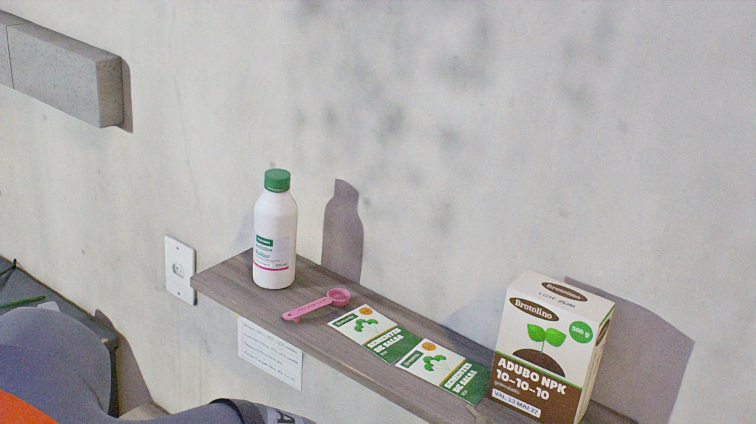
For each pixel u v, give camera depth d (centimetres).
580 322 86.5
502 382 95.1
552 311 87.9
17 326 61.9
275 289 113.8
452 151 100.1
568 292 90.4
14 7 149.0
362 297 114.2
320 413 132.9
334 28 105.1
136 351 162.4
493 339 105.8
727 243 83.1
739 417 88.5
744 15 75.2
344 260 117.9
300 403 135.3
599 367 97.3
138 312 157.1
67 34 141.6
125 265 154.5
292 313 106.4
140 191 143.6
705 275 85.6
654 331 91.3
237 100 120.7
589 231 92.2
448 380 99.0
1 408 54.7
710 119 80.1
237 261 119.5
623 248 90.3
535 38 88.6
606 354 96.1
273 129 118.1
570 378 89.7
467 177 100.0
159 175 138.6
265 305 110.0
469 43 93.8
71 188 157.4
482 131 96.6
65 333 63.6
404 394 96.3
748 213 80.8
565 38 86.5
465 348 105.8
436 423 93.9
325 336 105.0
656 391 93.7
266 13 111.5
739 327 85.2
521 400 94.5
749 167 79.4
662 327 90.6
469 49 94.0
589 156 89.2
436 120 100.1
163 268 147.0
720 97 78.9
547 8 86.7
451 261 105.9
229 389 146.7
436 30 95.9
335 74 107.5
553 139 91.2
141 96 134.5
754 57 75.9
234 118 122.4
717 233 83.4
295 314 106.2
